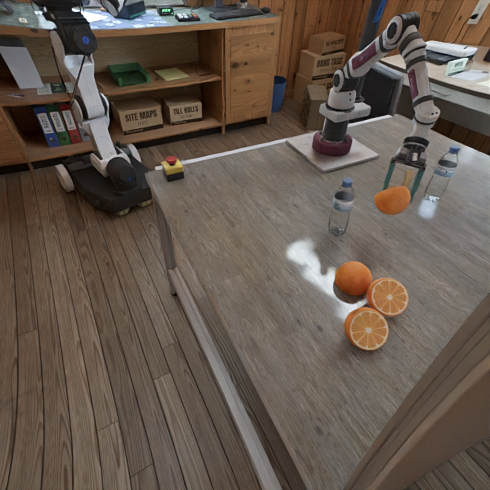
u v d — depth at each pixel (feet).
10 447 4.577
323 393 2.547
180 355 5.423
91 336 5.641
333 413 2.448
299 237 3.792
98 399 4.925
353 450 2.292
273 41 9.902
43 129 9.049
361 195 4.403
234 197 4.318
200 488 4.217
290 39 12.054
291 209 4.161
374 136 5.618
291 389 2.561
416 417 1.081
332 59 12.038
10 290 6.302
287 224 3.952
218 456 4.442
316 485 2.156
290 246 3.683
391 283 2.968
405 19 3.488
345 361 2.734
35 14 8.138
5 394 5.008
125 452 4.468
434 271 3.466
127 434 4.610
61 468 4.389
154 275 6.618
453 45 8.569
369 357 2.765
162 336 5.660
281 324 2.966
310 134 5.511
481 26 9.153
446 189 4.534
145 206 8.196
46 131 9.105
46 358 5.364
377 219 4.052
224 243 3.694
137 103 10.100
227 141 10.701
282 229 3.885
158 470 4.336
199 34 10.390
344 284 3.179
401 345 2.852
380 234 3.858
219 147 10.410
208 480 4.269
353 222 4.003
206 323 5.855
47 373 5.196
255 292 3.213
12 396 4.984
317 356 2.758
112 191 7.576
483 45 9.168
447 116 10.031
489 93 7.033
